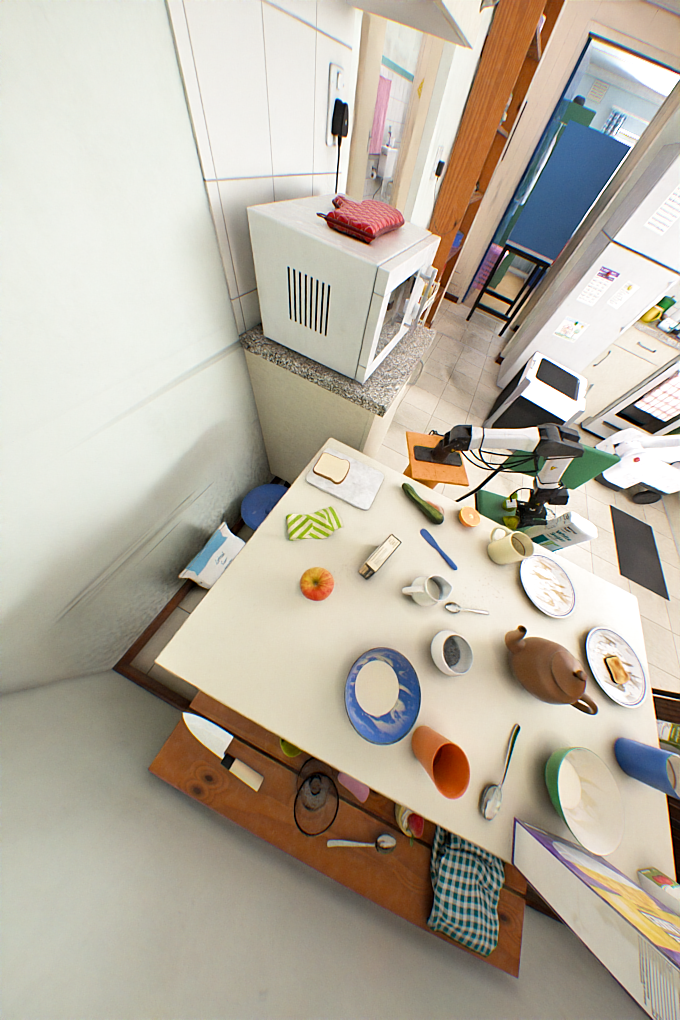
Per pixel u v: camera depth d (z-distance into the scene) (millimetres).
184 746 604
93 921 320
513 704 532
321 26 473
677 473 1867
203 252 510
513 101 1545
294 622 523
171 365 570
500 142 1692
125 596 799
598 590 724
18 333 341
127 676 912
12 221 291
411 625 568
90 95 292
